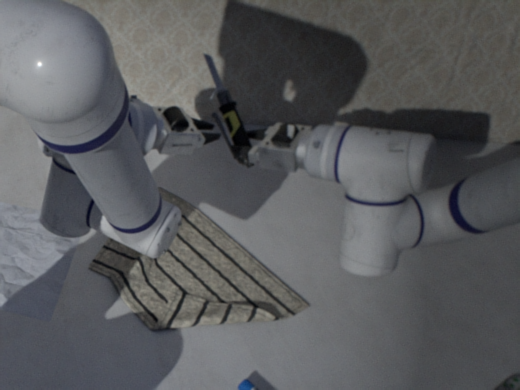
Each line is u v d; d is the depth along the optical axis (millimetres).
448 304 1740
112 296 1729
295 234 1860
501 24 1857
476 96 1996
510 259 1828
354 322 1702
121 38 1961
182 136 1527
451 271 1800
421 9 1847
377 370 1626
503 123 2045
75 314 1695
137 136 1491
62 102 948
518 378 1610
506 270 1806
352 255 1513
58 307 1706
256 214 1897
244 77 2010
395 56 1937
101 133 1042
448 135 2084
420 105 2027
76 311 1701
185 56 1982
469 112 2030
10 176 1957
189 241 1831
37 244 1818
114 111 1027
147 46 1971
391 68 1960
